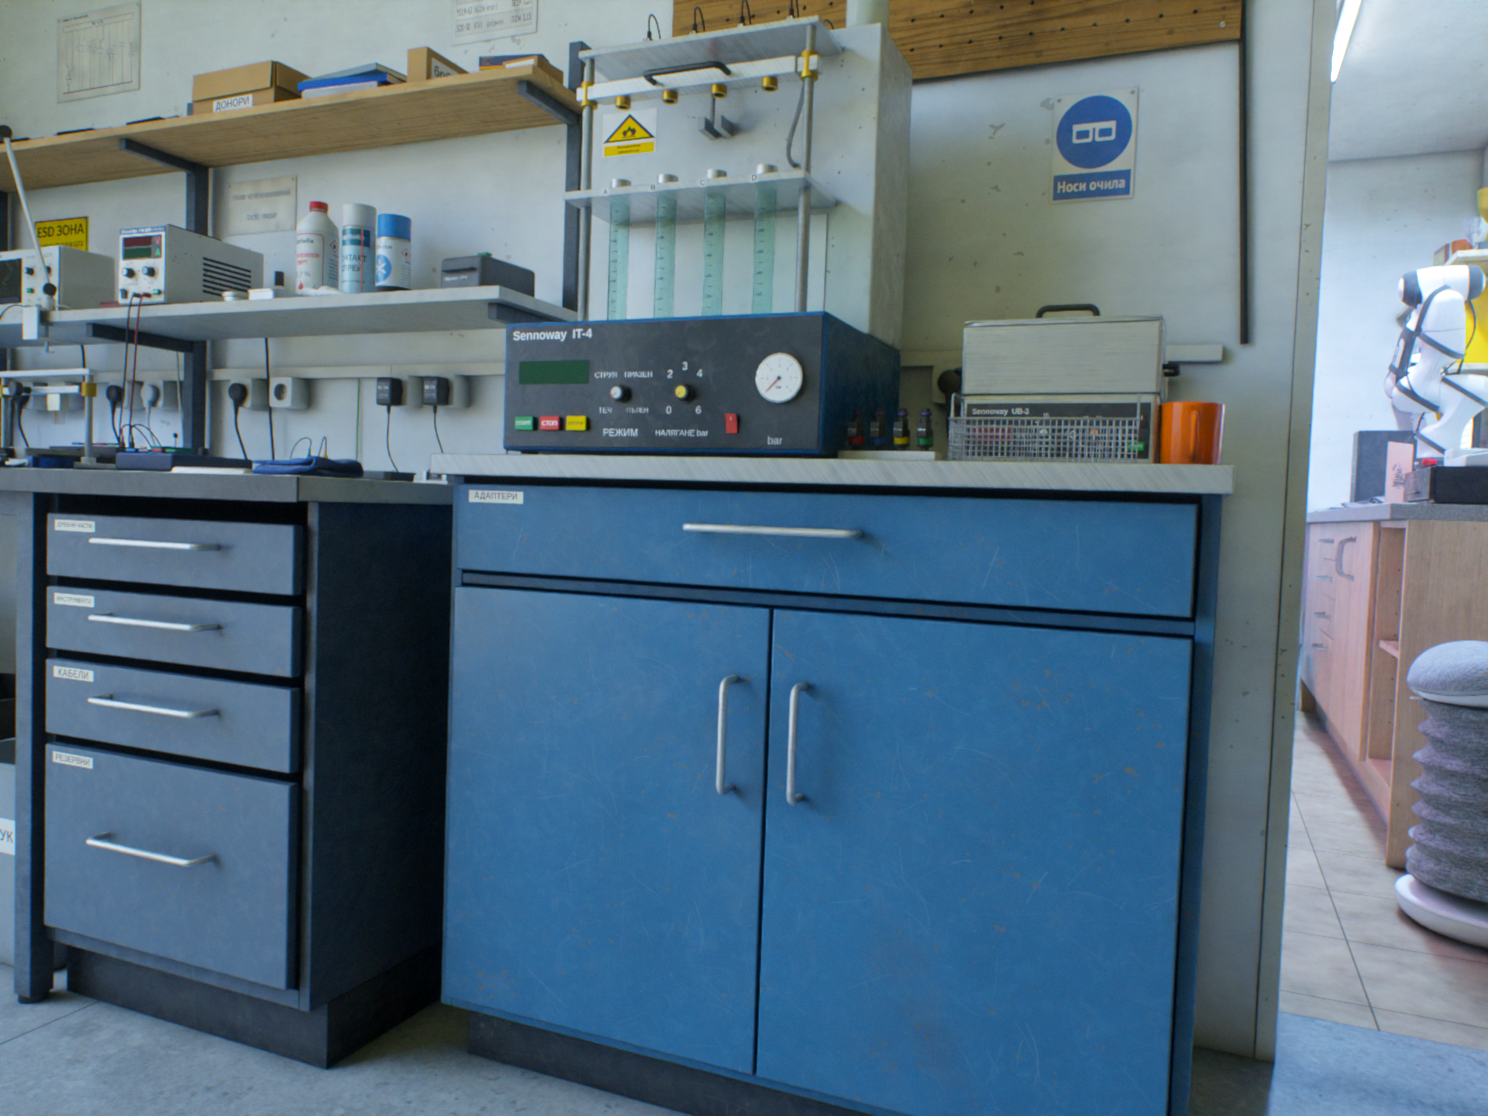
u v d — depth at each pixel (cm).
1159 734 117.0
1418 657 238.3
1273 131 164.7
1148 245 172.0
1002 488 122.3
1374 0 335.7
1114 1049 119.7
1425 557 263.5
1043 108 177.8
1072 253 176.6
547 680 147.5
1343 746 398.9
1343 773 369.6
